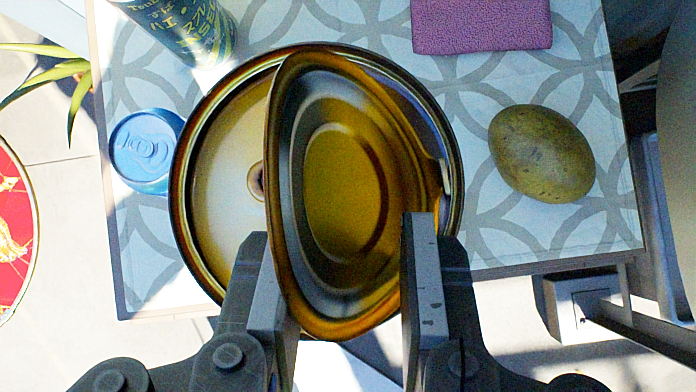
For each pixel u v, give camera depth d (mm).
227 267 163
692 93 548
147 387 86
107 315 1330
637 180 1013
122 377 86
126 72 518
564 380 86
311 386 1267
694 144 557
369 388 1256
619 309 1047
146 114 392
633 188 474
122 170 390
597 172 477
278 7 509
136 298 505
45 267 1350
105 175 515
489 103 489
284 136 104
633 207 473
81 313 1336
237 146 166
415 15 484
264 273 107
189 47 445
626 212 474
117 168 391
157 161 388
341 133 129
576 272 1246
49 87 1375
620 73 907
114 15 522
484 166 486
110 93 518
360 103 133
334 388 1263
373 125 136
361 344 1276
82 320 1335
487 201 484
